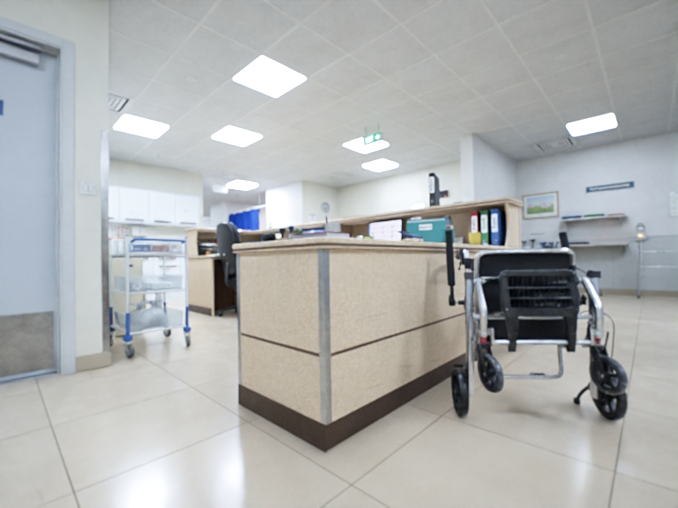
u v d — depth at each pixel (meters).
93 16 2.202
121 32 2.816
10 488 1.003
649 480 0.993
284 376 1.358
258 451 1.200
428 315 1.741
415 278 1.654
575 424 1.345
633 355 2.248
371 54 3.209
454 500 0.937
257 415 1.484
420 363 1.672
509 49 3.153
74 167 2.119
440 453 1.168
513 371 1.994
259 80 3.633
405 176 7.641
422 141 5.638
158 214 6.462
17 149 1.997
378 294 1.430
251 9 2.597
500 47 3.122
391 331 1.494
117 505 0.933
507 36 2.960
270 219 9.103
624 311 4.015
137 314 2.762
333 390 1.219
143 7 2.544
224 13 2.632
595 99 4.181
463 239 3.127
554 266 1.479
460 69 3.486
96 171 2.205
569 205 6.286
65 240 2.072
